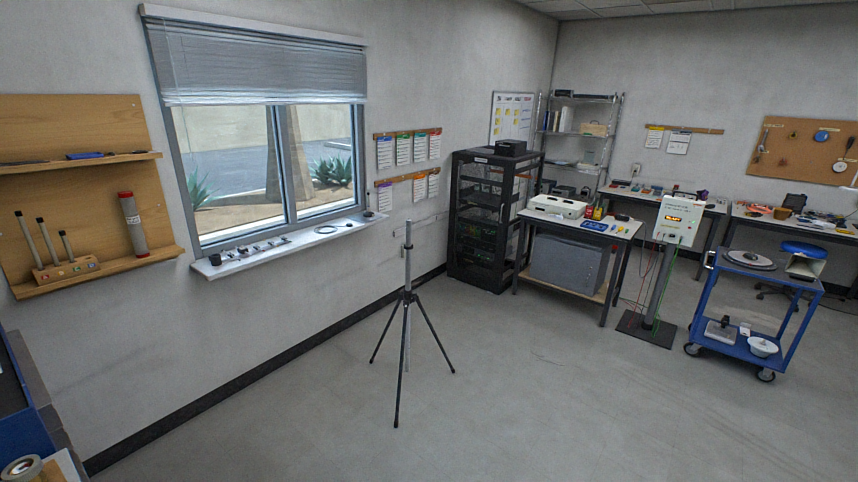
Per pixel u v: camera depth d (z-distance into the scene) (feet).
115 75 4.864
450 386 7.898
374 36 7.996
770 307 11.363
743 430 7.082
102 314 5.421
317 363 8.407
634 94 14.163
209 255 6.251
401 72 8.890
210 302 6.653
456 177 11.099
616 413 7.372
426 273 11.991
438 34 9.569
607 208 15.930
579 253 9.980
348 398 7.497
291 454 6.315
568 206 10.332
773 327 10.359
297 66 6.666
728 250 8.932
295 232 7.699
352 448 6.463
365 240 9.394
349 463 6.203
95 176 4.938
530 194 11.917
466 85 11.105
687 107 13.301
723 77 12.484
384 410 7.250
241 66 5.937
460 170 10.975
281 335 8.082
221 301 6.811
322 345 8.995
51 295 4.918
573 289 10.376
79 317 5.215
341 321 9.440
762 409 7.581
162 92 5.242
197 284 6.392
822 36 10.891
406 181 10.062
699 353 9.195
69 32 4.434
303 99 6.956
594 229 9.448
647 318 9.937
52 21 4.302
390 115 8.968
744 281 12.943
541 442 6.703
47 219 4.675
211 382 7.062
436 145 10.614
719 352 9.256
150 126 5.303
